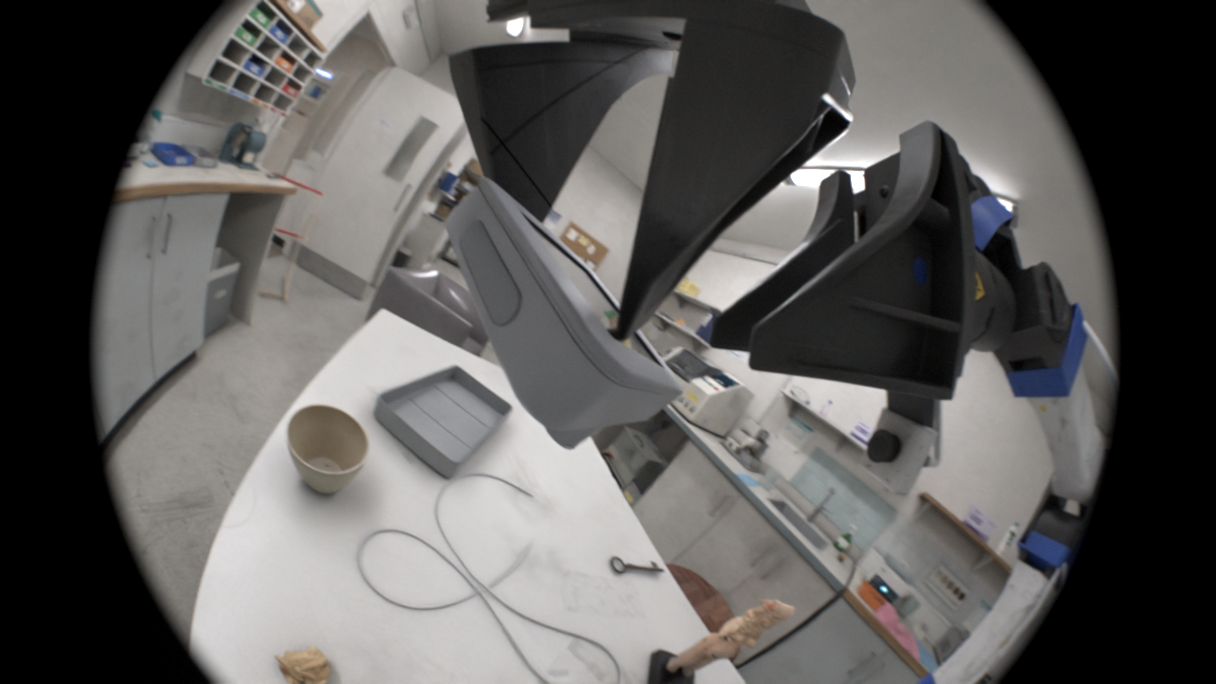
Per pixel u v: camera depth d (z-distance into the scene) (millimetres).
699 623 338
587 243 3416
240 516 92
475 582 246
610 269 3673
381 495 262
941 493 769
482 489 395
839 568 835
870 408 1381
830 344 70
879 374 66
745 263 2791
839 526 1209
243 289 817
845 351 70
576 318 50
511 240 62
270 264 1383
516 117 73
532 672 172
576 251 3408
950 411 899
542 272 55
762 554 1043
